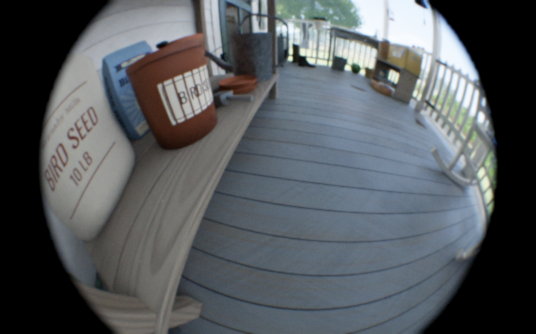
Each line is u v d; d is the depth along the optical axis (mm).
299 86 992
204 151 256
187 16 374
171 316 85
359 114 699
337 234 289
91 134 95
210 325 142
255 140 528
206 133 286
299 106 727
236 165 446
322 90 949
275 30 489
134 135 295
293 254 267
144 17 166
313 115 659
